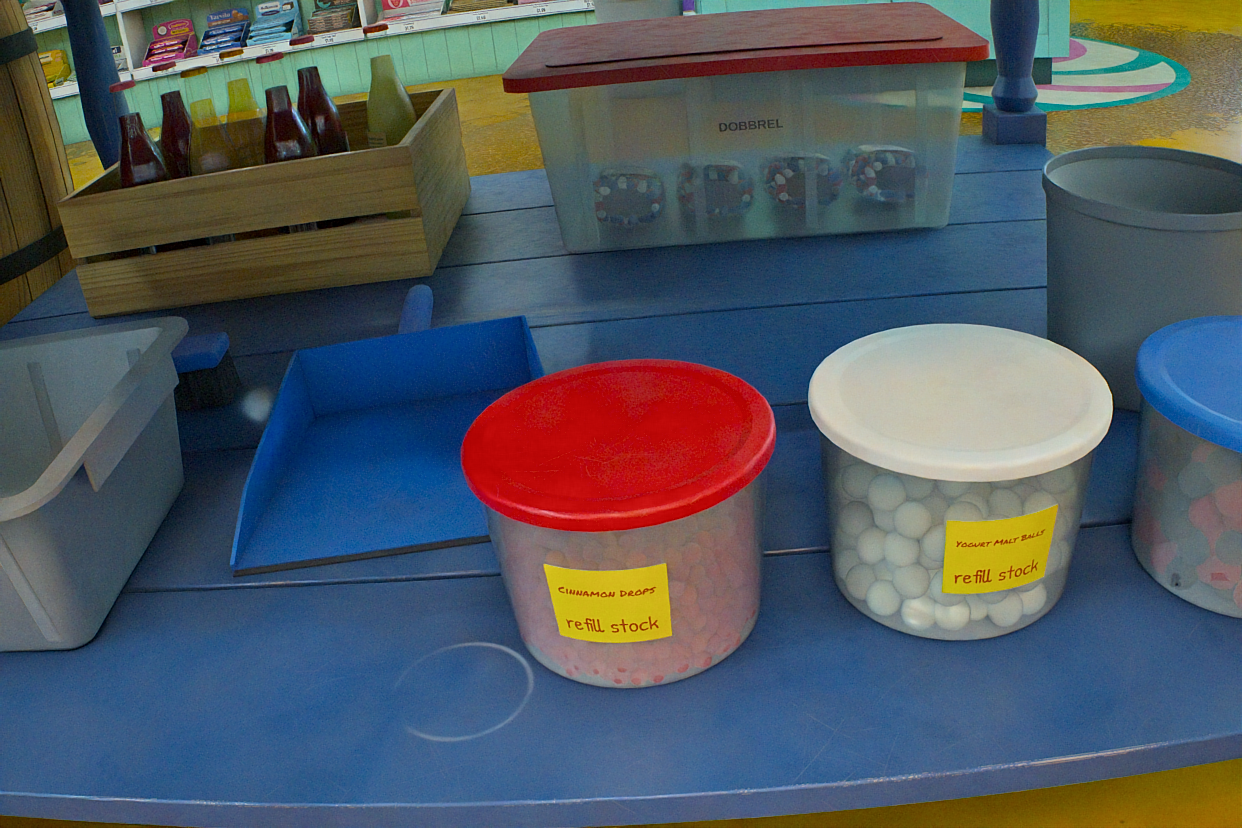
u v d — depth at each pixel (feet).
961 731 1.542
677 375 1.873
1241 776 2.104
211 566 2.162
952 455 1.536
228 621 1.988
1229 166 2.306
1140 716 1.504
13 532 1.740
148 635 1.969
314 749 1.662
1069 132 6.813
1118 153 2.467
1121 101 7.521
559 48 3.581
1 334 3.666
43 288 4.628
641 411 1.771
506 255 3.653
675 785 1.525
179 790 1.596
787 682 1.690
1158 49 9.384
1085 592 1.778
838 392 1.753
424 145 3.569
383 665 1.834
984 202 3.650
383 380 2.683
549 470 1.637
